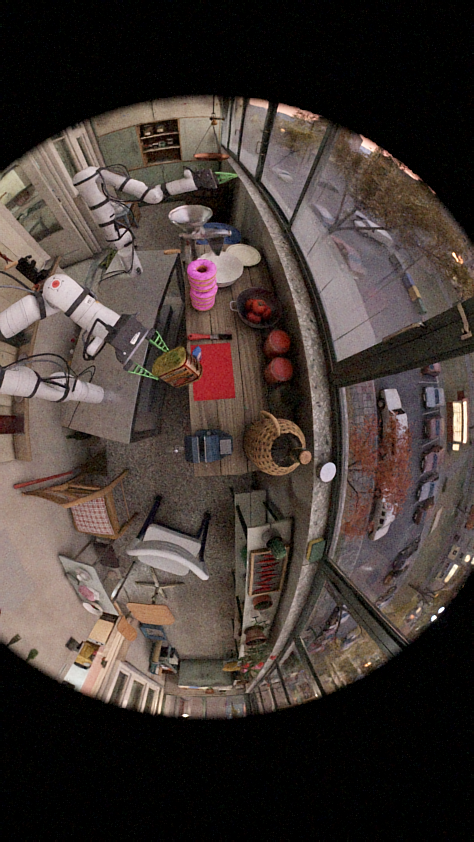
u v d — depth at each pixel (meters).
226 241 0.971
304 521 0.657
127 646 0.841
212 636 1.382
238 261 0.738
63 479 1.136
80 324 0.342
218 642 1.364
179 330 1.620
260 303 0.707
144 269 0.927
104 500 1.112
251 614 0.662
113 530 1.098
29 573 0.477
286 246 0.624
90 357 0.376
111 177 0.278
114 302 0.912
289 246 0.624
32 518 0.717
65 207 0.801
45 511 0.855
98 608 0.703
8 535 0.475
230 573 1.480
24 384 0.382
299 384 0.728
